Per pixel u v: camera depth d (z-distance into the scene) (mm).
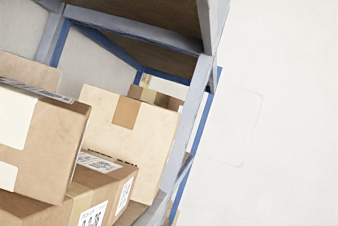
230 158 2727
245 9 2737
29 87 340
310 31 2675
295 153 2671
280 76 2697
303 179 2659
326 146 2644
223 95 2743
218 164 2736
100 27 1057
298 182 2663
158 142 760
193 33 931
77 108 303
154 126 761
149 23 974
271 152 2693
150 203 761
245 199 2707
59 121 265
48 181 266
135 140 762
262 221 2687
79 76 1434
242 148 2719
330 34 2656
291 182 2669
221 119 2741
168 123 760
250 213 2700
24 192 263
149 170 761
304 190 2656
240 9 2742
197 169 2753
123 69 1999
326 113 2650
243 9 2739
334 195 2626
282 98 2692
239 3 2743
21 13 899
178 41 981
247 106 2721
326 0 2663
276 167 2686
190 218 2751
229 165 2727
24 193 263
